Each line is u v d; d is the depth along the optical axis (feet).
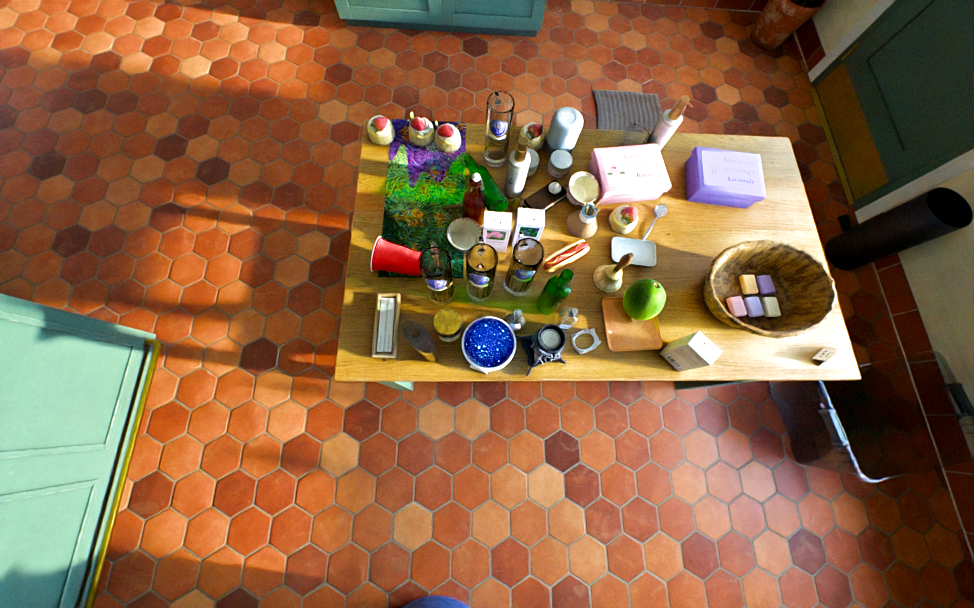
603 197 3.487
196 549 4.702
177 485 4.896
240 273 5.813
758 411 5.723
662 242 3.567
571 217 3.503
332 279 5.884
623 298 3.160
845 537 5.272
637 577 4.950
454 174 3.630
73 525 4.105
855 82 6.996
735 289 3.441
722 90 7.666
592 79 7.512
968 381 5.377
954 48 5.593
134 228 5.910
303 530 4.844
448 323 2.881
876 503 5.439
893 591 5.108
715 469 5.424
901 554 5.255
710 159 3.605
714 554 5.091
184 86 6.781
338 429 5.236
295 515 4.889
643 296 2.979
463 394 5.496
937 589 5.153
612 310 3.310
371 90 7.047
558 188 3.437
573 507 5.145
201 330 5.511
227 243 5.942
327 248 6.034
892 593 5.100
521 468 5.247
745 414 5.697
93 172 6.148
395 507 4.995
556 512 5.112
